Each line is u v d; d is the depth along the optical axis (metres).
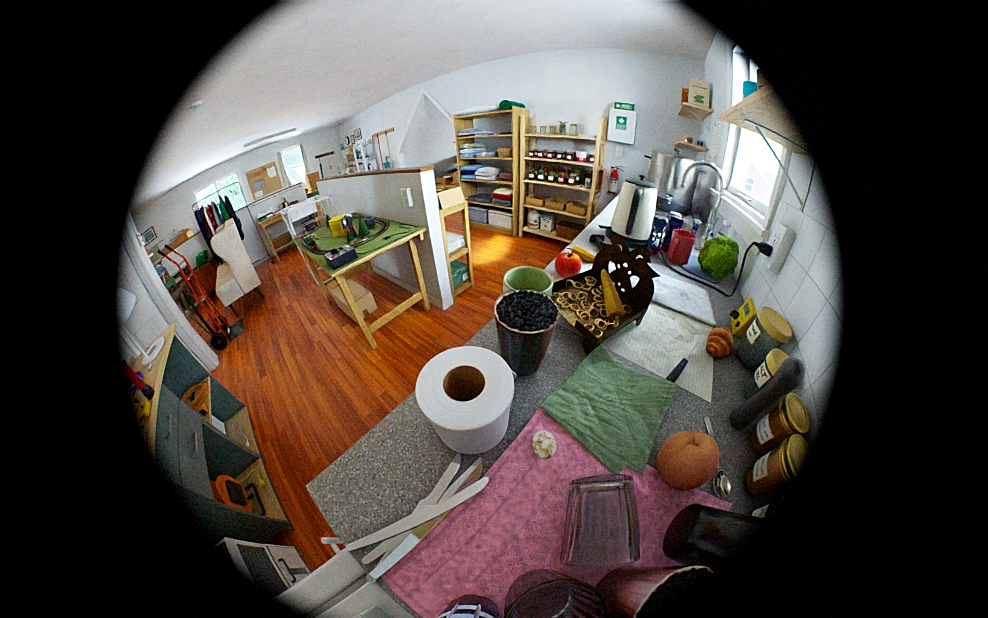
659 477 0.194
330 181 2.082
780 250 0.258
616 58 1.277
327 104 2.559
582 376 0.331
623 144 1.810
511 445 0.261
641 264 0.370
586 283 0.466
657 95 1.291
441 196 1.441
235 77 0.662
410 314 1.859
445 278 1.746
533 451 0.253
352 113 3.769
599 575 0.120
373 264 2.401
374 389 1.309
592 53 1.370
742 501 0.117
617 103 1.524
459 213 3.933
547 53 1.608
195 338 1.146
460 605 0.092
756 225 0.379
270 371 1.379
